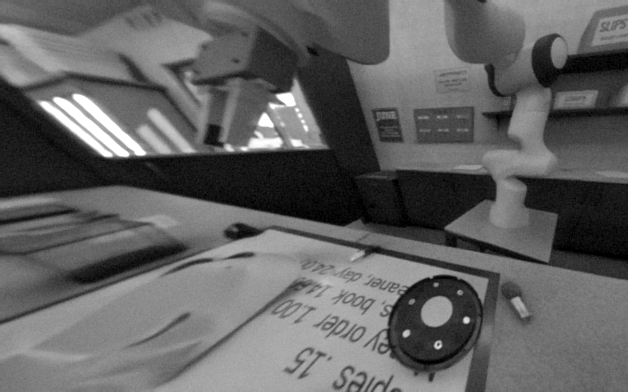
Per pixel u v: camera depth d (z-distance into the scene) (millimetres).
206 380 125
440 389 121
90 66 1847
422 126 1462
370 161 1733
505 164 520
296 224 354
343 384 123
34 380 116
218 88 178
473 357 139
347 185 1534
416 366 129
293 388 121
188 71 2064
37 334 153
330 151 1349
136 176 667
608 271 1175
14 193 511
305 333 155
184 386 121
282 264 212
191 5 162
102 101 1873
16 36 1633
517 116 481
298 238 304
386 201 1583
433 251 271
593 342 150
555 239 1306
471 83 1206
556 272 230
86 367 123
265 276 204
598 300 190
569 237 1261
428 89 1306
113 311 156
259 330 157
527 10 944
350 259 251
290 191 1144
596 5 869
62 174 562
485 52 336
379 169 1867
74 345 137
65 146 553
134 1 1562
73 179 577
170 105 2237
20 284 205
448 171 1243
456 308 167
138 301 165
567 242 1290
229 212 410
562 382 125
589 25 802
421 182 1370
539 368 133
